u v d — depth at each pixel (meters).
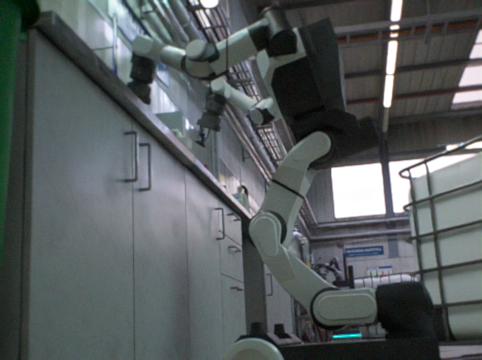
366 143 1.965
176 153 2.014
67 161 1.259
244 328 2.968
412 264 14.197
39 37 1.187
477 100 14.074
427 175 3.335
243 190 6.694
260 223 1.918
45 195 1.157
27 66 1.166
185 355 1.962
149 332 1.652
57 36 1.219
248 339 1.668
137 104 1.606
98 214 1.389
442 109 14.183
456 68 11.980
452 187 3.196
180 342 1.921
